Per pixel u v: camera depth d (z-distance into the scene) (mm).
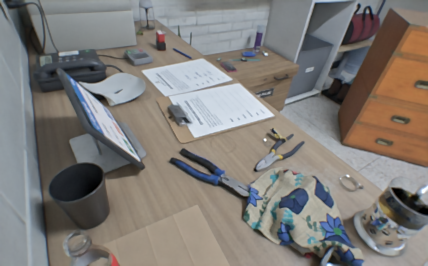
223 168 557
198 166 555
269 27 1960
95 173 418
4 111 419
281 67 1747
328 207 477
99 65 775
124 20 992
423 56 1328
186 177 527
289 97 2181
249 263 399
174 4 1474
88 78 766
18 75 637
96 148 545
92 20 929
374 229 431
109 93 722
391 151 1727
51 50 911
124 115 677
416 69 1377
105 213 423
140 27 1282
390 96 1508
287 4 1750
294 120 2036
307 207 458
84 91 555
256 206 469
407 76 1412
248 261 401
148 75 872
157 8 1427
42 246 379
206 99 772
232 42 1885
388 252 428
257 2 1806
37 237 371
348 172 584
